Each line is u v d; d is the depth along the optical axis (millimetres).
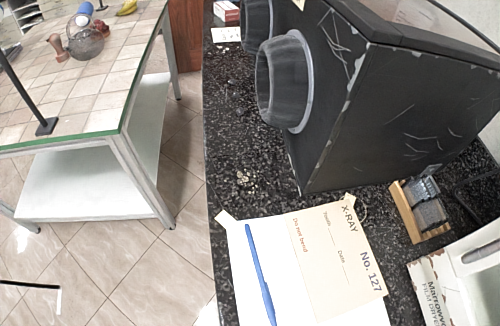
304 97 289
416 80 196
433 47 165
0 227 960
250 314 258
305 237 320
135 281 965
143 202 969
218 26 702
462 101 234
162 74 1523
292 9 303
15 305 744
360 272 293
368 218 348
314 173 309
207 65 554
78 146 553
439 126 272
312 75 270
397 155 315
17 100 568
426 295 245
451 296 193
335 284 282
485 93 227
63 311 804
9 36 1671
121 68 677
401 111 233
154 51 2144
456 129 288
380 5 502
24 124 508
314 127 286
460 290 182
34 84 620
